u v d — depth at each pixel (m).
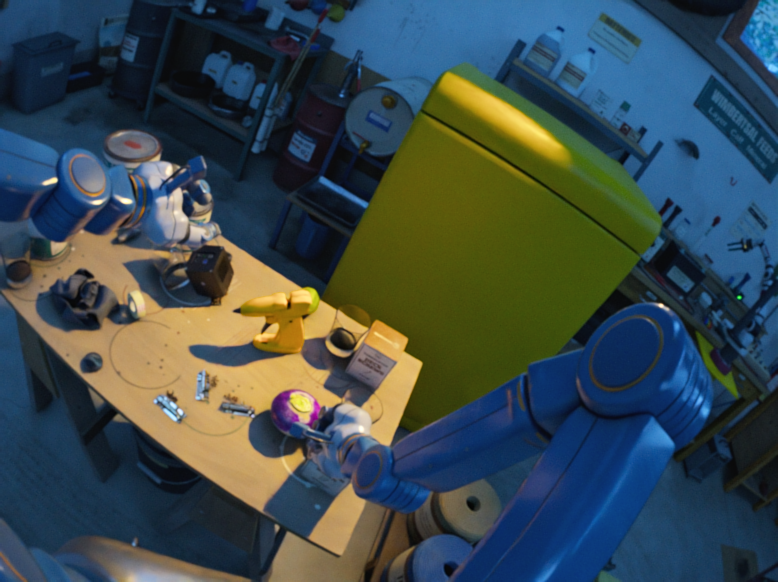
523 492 0.293
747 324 1.718
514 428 0.366
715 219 2.249
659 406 0.256
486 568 0.265
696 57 1.916
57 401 1.233
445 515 1.273
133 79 2.563
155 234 0.451
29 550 0.241
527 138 1.177
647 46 2.015
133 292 0.821
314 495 0.762
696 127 2.134
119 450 1.255
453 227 1.374
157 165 0.465
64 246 0.835
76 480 1.091
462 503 1.321
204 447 0.728
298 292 0.893
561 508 0.256
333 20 2.510
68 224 0.329
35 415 1.145
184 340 0.868
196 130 2.890
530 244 1.336
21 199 0.268
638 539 1.948
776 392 2.620
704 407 0.270
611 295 2.875
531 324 1.479
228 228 2.319
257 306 0.860
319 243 2.376
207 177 2.555
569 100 1.967
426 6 2.338
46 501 0.974
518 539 0.265
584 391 0.303
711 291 2.429
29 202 0.281
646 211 1.198
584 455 0.272
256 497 0.707
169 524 1.018
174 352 0.836
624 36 2.037
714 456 2.398
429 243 1.422
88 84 2.659
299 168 2.687
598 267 1.312
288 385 0.916
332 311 1.134
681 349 0.254
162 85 2.548
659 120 2.214
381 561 1.294
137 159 0.903
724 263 2.455
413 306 1.560
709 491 2.555
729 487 2.606
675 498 2.332
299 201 2.179
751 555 2.182
